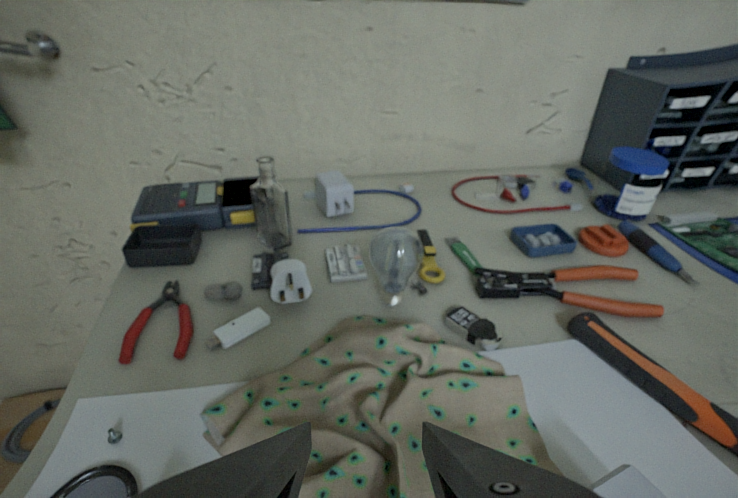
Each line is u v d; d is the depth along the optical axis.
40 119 0.660
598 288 0.538
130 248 0.560
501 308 0.502
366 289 0.526
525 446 0.351
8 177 0.703
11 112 0.649
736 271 0.567
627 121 0.744
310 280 0.539
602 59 0.765
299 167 0.789
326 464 0.330
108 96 0.659
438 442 0.113
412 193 0.755
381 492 0.318
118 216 0.782
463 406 0.380
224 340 0.437
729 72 0.705
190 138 0.723
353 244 0.612
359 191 0.746
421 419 0.371
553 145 0.857
